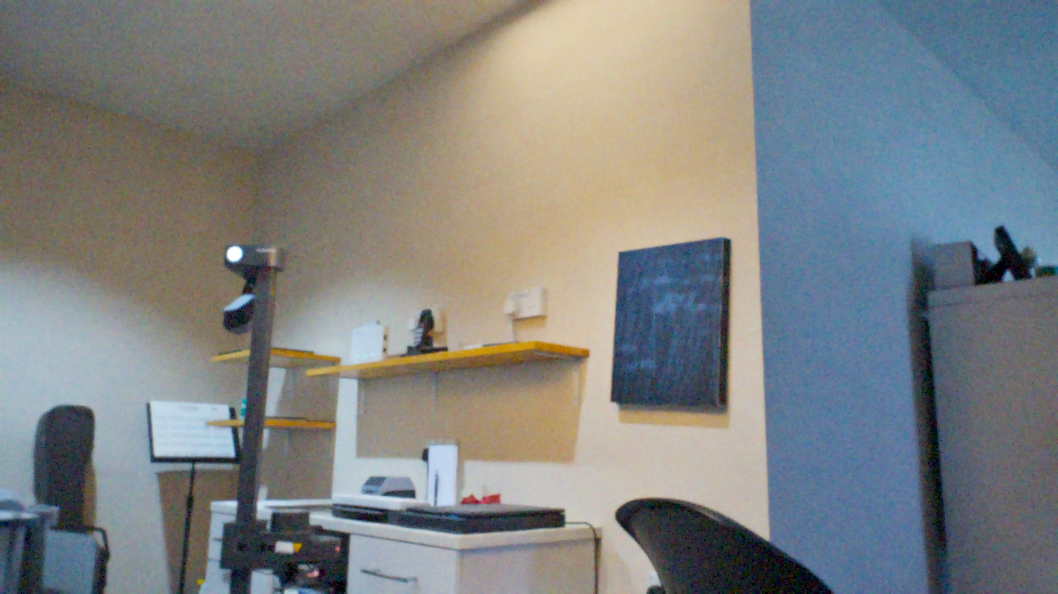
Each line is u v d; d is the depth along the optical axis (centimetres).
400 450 288.5
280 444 355.1
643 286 213.0
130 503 354.3
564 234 243.3
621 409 217.1
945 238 288.5
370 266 322.0
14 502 93.6
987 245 322.6
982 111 341.5
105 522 346.4
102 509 346.2
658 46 226.7
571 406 230.7
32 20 291.4
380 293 313.6
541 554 200.2
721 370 192.8
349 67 322.5
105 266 359.4
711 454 194.6
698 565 125.4
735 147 202.7
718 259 197.1
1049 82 324.0
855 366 223.1
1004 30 285.8
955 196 302.2
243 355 314.6
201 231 391.9
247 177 412.3
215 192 399.4
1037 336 233.3
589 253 234.4
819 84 229.8
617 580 209.6
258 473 175.5
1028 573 226.3
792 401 195.8
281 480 349.6
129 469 355.8
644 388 207.2
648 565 203.2
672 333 203.6
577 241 238.8
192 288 385.4
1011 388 236.2
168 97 353.2
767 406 187.3
